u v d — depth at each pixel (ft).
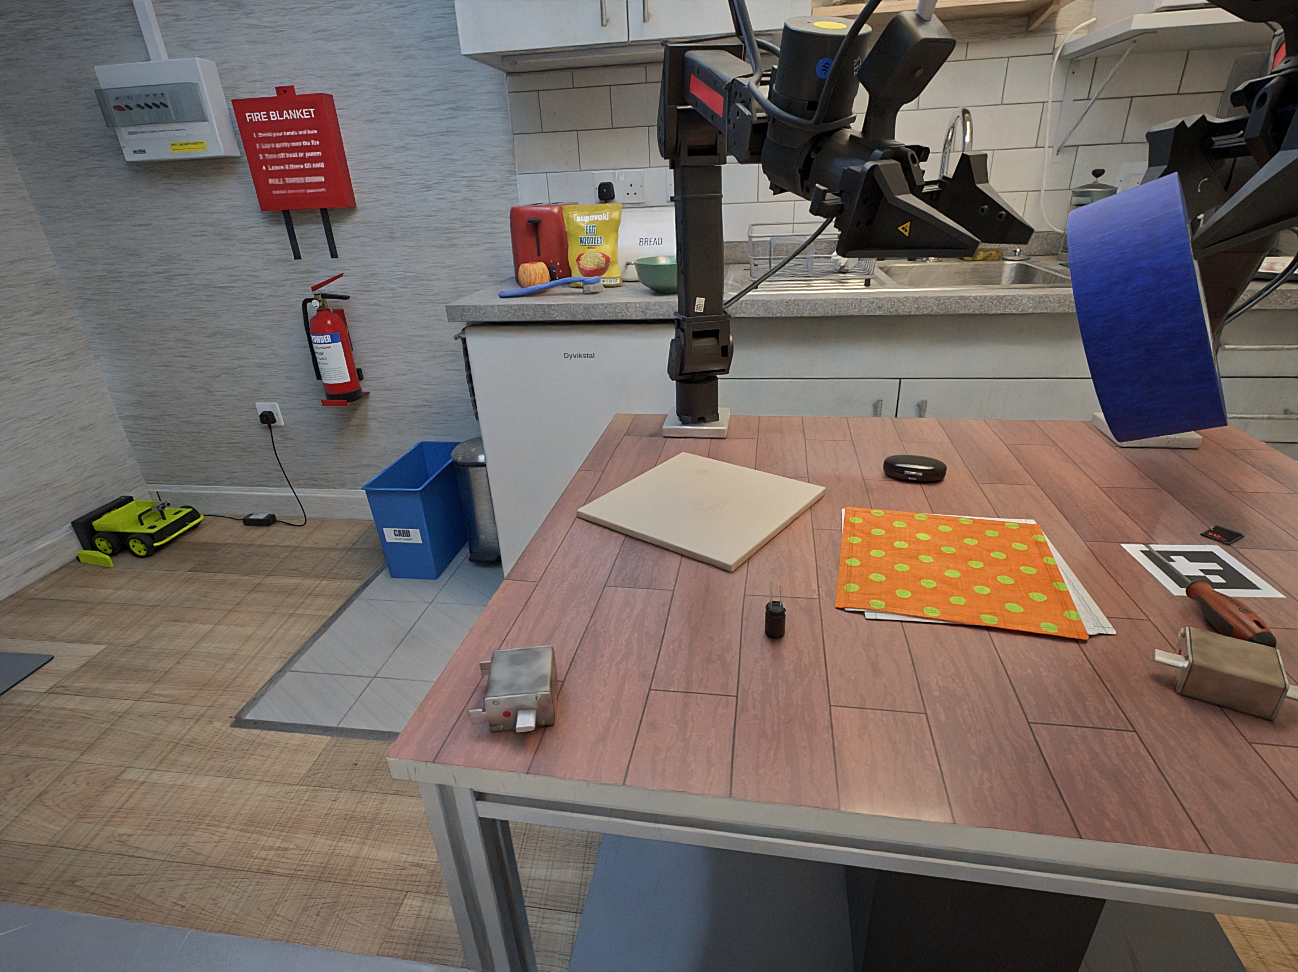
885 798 1.272
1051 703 1.475
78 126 6.807
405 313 7.146
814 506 2.385
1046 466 2.607
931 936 2.381
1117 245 1.092
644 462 2.822
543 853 4.088
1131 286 1.069
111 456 8.216
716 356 2.888
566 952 3.558
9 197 7.028
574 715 1.506
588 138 6.119
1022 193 5.792
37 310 7.329
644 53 5.377
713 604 1.870
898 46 1.380
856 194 1.401
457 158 6.392
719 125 2.112
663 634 1.757
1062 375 4.617
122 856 4.198
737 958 2.783
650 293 5.005
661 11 4.769
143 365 7.920
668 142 2.546
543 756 1.402
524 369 5.124
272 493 8.403
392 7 5.928
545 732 1.463
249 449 8.212
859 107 5.699
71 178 7.057
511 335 5.022
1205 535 2.076
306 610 6.584
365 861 4.092
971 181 1.538
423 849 4.149
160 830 4.359
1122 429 1.196
